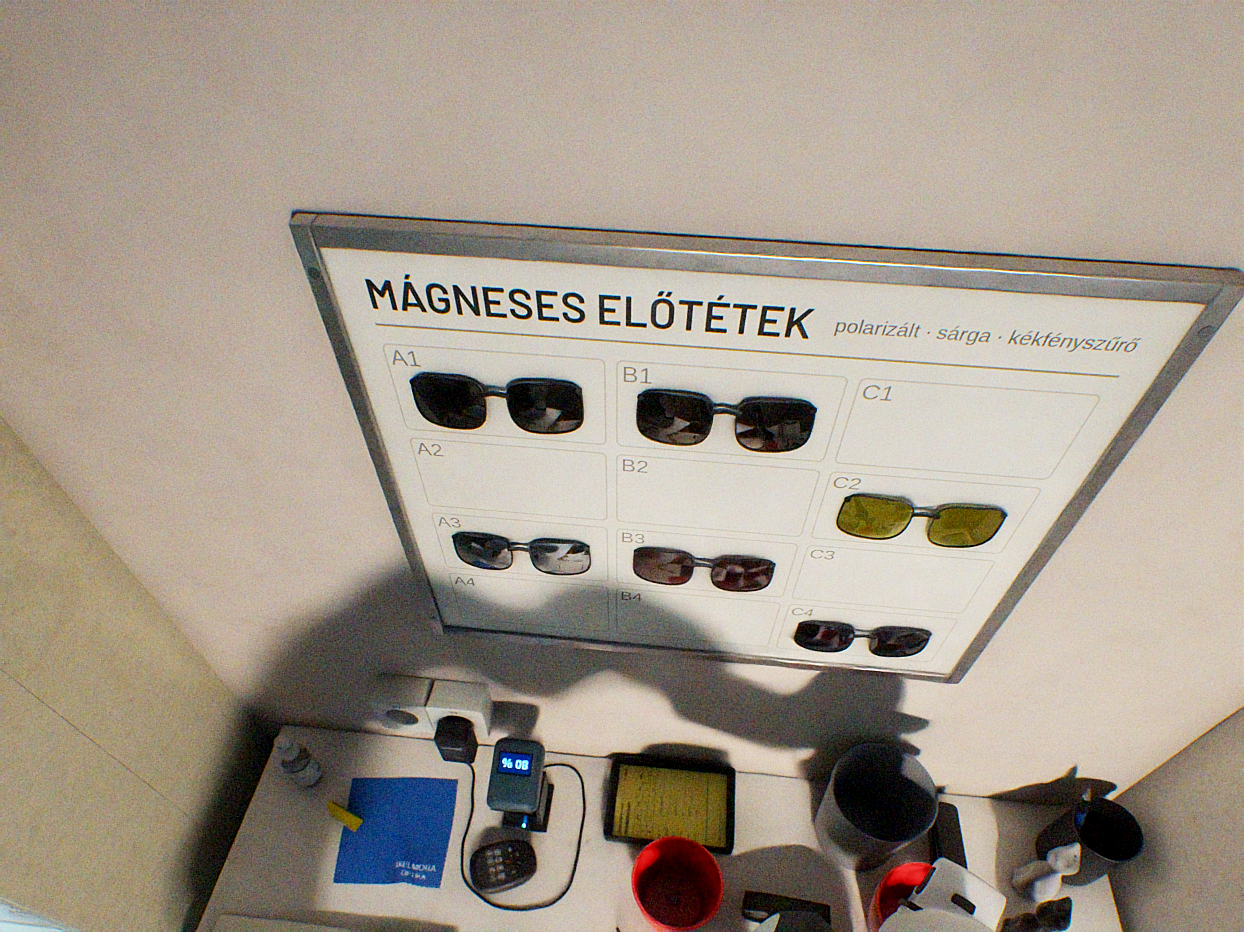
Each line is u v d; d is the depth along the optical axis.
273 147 0.433
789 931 0.581
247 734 1.067
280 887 0.945
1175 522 0.586
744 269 0.442
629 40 0.372
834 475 0.568
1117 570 0.636
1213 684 0.753
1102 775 0.934
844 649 0.740
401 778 1.031
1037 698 0.810
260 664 0.946
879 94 0.378
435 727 0.941
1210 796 0.811
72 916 0.769
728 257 0.437
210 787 0.989
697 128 0.400
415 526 0.671
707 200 0.430
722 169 0.415
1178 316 0.439
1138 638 0.707
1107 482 0.562
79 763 0.760
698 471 0.580
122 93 0.419
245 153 0.437
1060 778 0.953
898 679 0.810
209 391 0.588
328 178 0.444
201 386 0.585
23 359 0.583
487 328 0.498
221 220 0.473
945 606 0.679
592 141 0.411
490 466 0.600
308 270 0.473
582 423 0.551
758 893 0.908
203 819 0.980
